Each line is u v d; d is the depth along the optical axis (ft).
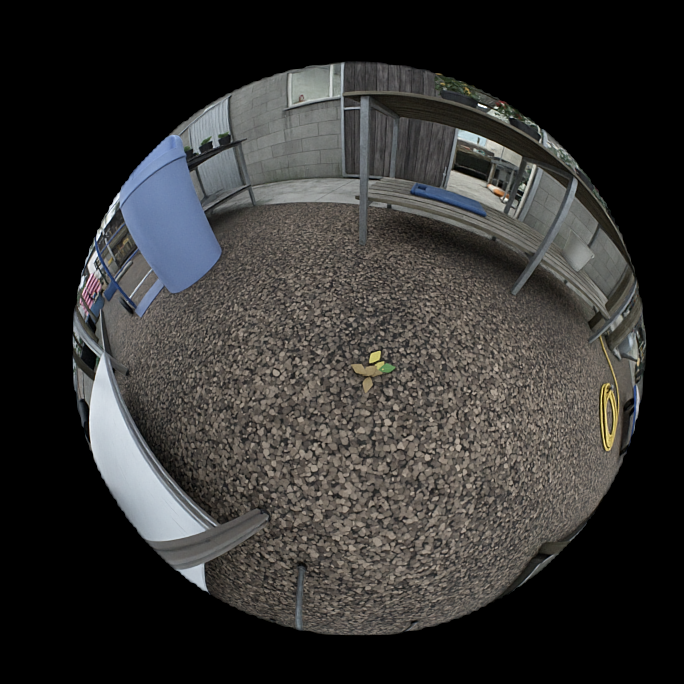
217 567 0.593
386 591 0.694
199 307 2.235
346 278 2.405
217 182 6.088
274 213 3.805
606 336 2.093
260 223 3.534
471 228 3.543
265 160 5.227
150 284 2.824
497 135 0.943
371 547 0.997
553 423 1.405
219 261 2.818
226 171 5.523
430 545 0.969
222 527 0.599
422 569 0.825
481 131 1.126
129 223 0.831
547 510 0.852
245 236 3.241
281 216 3.641
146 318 2.215
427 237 3.063
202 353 1.855
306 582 0.740
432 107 0.808
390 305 2.180
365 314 2.110
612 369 1.588
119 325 2.207
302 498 1.218
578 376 1.675
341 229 3.123
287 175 5.987
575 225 2.811
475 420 1.531
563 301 2.529
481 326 2.065
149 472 0.547
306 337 1.962
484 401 1.617
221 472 1.246
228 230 3.574
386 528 1.093
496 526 0.955
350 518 1.145
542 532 0.681
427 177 4.746
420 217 3.568
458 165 10.837
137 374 1.642
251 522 0.836
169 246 1.730
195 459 1.259
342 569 0.863
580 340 2.027
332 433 1.508
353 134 3.864
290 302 2.205
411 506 1.187
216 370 1.755
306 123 3.558
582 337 2.067
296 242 2.921
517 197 8.823
